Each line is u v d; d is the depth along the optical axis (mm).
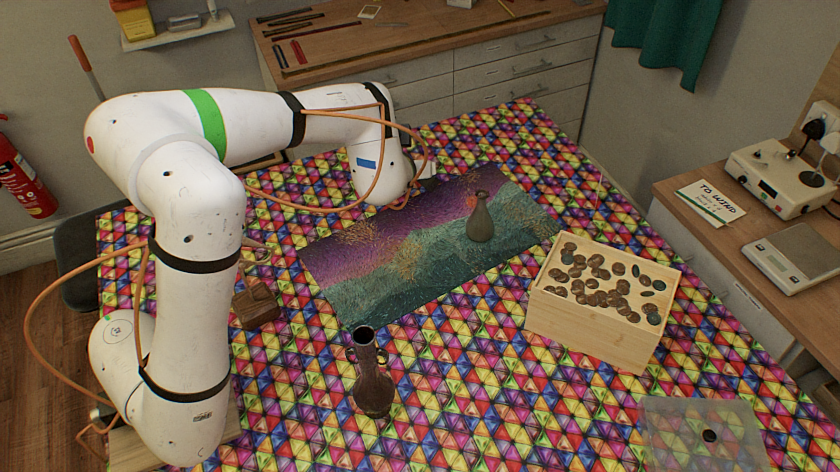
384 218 1493
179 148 713
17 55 2013
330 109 971
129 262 1419
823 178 1444
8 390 2184
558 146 1672
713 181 1551
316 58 2018
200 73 2324
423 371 1200
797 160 1492
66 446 2031
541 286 1180
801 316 1257
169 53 2220
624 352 1151
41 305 2451
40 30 1989
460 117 1776
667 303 1144
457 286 1341
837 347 1203
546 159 1635
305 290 1348
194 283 720
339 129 1014
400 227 1470
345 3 2288
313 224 1489
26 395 2168
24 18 1944
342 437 1109
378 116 1064
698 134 2036
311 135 984
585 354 1216
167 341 777
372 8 2248
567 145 1674
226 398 882
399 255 1408
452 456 1079
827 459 1053
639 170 2410
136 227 1499
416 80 2148
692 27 1857
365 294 1332
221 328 799
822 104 1503
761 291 1306
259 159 2434
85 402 2144
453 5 2248
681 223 1507
